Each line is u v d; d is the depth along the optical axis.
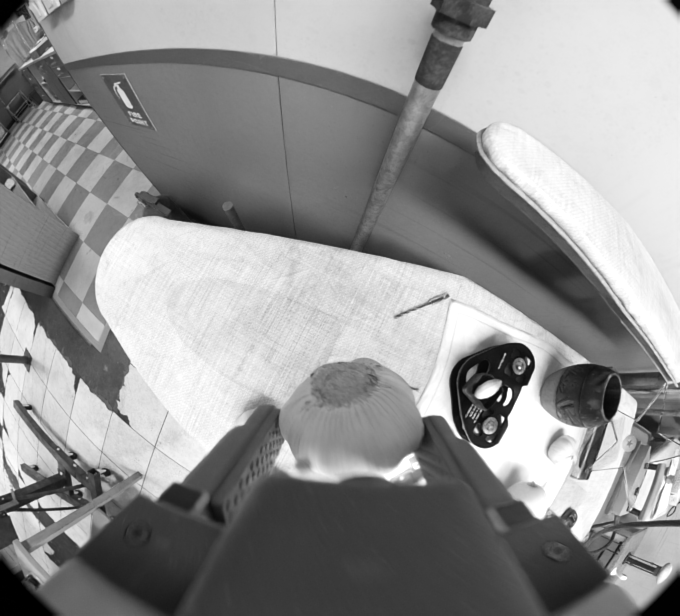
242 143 0.467
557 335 0.563
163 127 0.495
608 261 0.145
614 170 0.163
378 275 0.294
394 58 0.201
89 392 0.918
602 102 0.115
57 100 1.214
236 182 0.653
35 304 0.934
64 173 1.155
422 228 0.487
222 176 0.651
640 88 0.072
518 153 0.148
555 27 0.085
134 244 0.264
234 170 0.592
